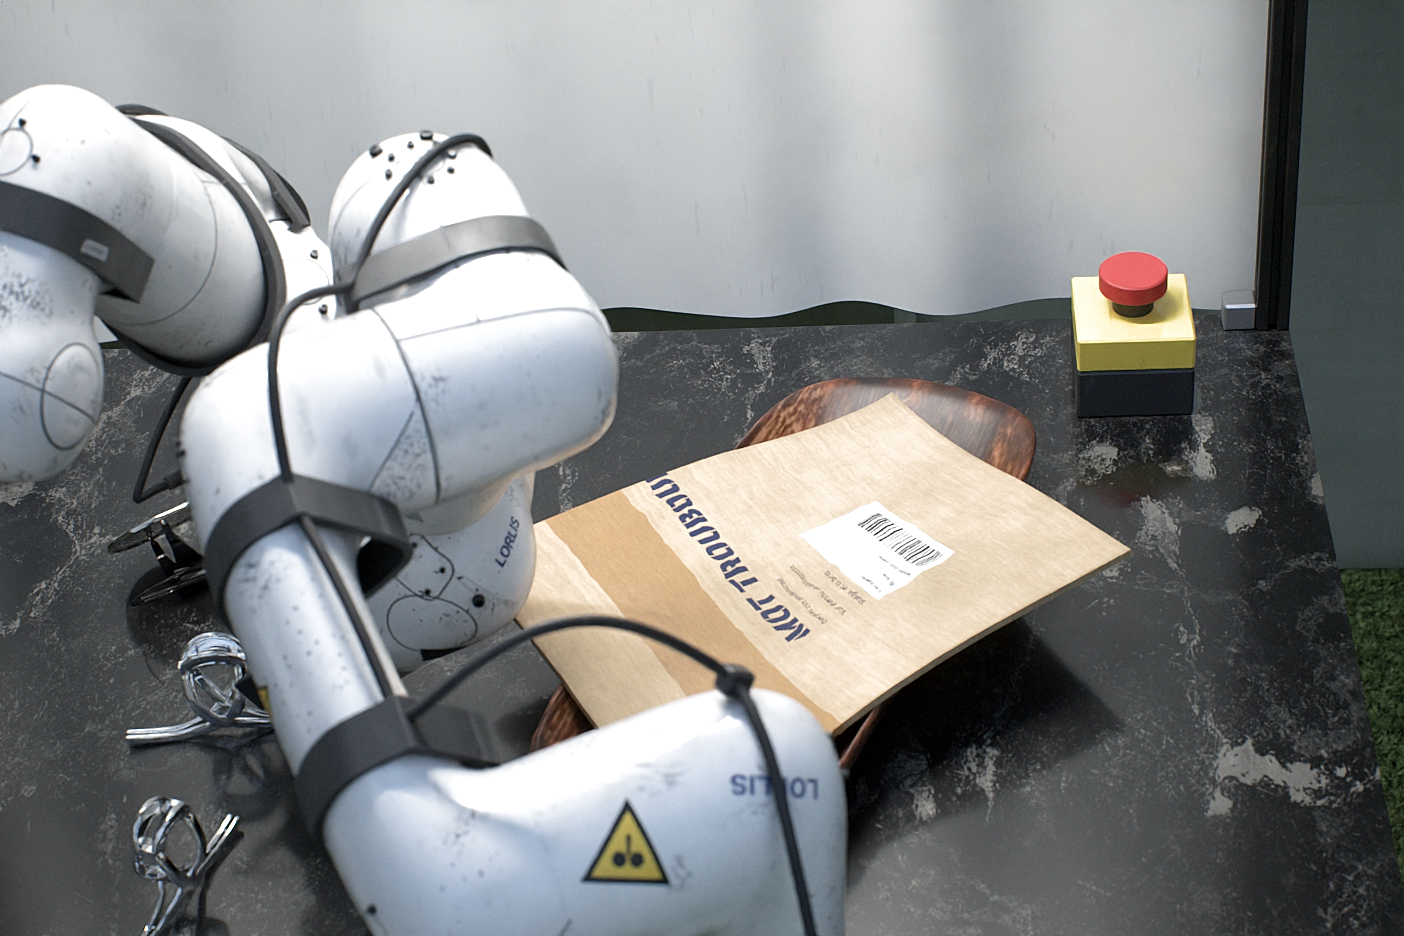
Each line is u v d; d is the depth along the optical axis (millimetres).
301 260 1273
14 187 1047
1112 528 1459
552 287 1014
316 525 950
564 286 1017
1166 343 1508
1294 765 1300
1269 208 1548
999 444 1472
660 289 1656
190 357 1190
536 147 1593
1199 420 1532
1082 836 1273
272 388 949
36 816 1336
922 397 1507
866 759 1327
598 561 1382
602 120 1590
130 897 1286
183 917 1272
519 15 1541
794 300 1649
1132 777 1302
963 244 1609
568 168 1608
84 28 1561
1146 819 1278
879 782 1313
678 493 1427
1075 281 1560
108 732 1384
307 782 911
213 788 1344
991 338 1614
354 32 1542
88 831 1325
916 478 1446
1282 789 1287
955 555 1372
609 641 1340
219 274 1156
